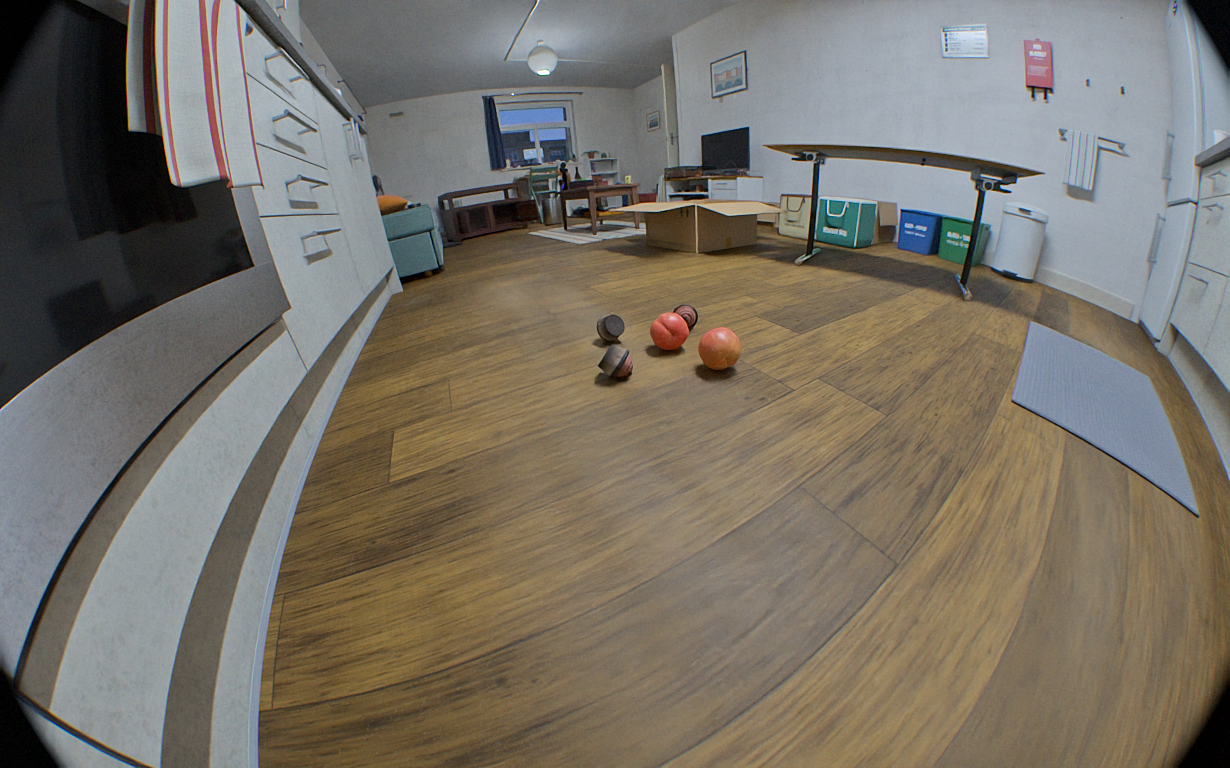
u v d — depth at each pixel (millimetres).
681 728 195
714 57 2783
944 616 218
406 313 1262
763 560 320
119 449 100
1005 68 898
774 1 1933
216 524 194
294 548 341
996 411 449
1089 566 175
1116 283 799
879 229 1939
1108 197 695
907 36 1301
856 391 559
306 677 204
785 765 155
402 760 161
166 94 95
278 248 438
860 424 482
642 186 6233
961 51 1068
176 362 176
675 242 1821
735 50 2540
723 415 541
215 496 205
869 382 579
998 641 174
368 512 405
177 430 178
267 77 354
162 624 92
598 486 436
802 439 472
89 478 68
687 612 284
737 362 687
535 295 1251
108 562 69
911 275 1251
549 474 460
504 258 2142
